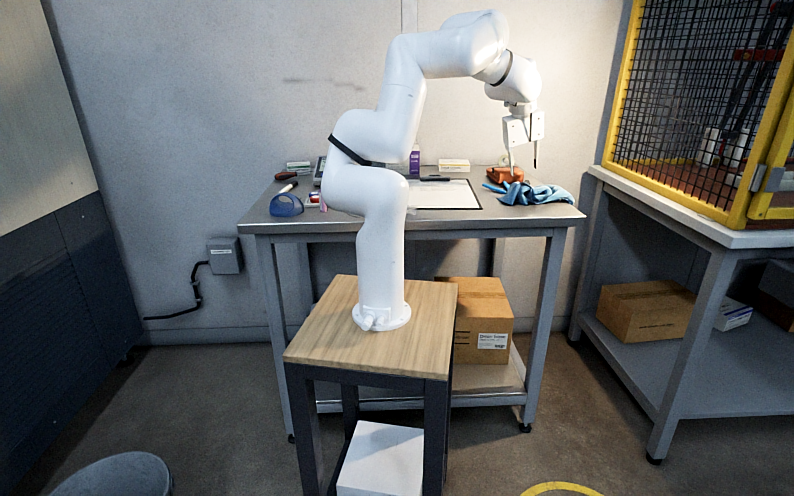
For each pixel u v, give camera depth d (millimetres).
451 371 1106
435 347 811
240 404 1604
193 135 1566
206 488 1291
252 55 1465
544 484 1297
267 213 1147
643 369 1500
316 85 1515
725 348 1605
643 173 1466
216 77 1488
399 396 1387
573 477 1318
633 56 1428
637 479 1311
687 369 1194
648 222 1809
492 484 1298
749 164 966
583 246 1842
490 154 1652
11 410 1186
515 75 987
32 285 1273
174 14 1402
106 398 1636
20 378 1223
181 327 1911
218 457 1392
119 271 1690
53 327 1349
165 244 1740
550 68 1531
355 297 982
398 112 758
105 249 1608
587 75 1548
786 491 1273
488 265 1858
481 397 1399
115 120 1530
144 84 1486
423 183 1397
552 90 1563
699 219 1086
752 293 1991
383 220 770
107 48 1433
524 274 1886
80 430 1496
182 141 1573
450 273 1865
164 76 1478
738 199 998
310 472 921
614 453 1397
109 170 1604
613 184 1472
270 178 1648
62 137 1403
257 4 1402
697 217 1100
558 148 1655
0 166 1169
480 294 1582
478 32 771
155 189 1643
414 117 774
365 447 1121
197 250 1759
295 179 1467
